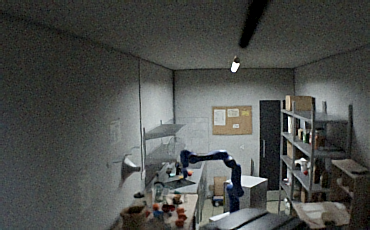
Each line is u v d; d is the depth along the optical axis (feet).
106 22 5.982
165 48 10.264
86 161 7.701
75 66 7.159
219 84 20.620
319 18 5.634
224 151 11.241
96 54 8.412
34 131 5.425
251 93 20.405
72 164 6.932
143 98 13.417
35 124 5.467
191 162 10.944
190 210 11.245
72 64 7.001
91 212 7.802
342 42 8.405
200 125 20.938
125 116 10.958
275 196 19.893
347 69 10.398
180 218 10.242
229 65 18.031
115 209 9.615
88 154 7.840
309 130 12.862
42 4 4.243
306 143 12.948
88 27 6.313
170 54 12.021
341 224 8.081
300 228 7.076
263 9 3.825
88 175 7.755
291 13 5.408
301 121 19.673
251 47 10.283
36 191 5.356
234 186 11.170
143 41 8.637
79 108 7.388
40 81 5.645
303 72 17.416
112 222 9.273
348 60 10.220
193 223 12.965
